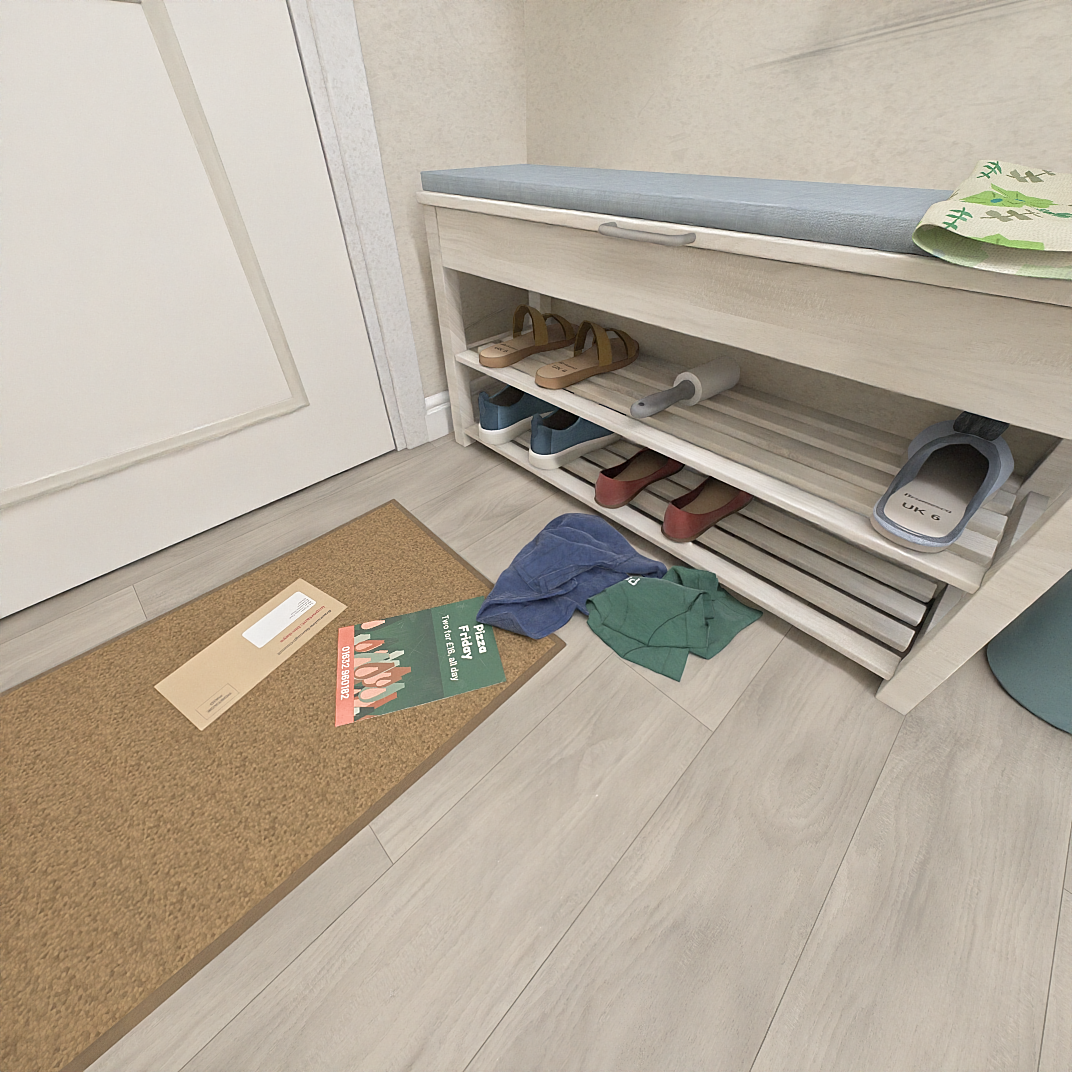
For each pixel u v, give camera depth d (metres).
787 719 0.550
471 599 0.686
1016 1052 0.353
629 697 0.572
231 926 0.410
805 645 0.627
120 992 0.379
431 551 0.766
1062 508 0.365
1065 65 0.429
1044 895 0.424
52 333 0.563
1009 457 0.500
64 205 0.522
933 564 0.457
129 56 0.504
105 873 0.439
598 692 0.577
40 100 0.478
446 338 0.868
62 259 0.540
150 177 0.558
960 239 0.325
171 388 0.671
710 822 0.470
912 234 0.351
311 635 0.640
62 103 0.489
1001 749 0.522
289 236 0.683
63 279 0.548
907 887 0.429
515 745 0.529
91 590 0.710
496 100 0.796
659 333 0.859
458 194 0.672
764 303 0.451
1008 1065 0.348
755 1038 0.359
